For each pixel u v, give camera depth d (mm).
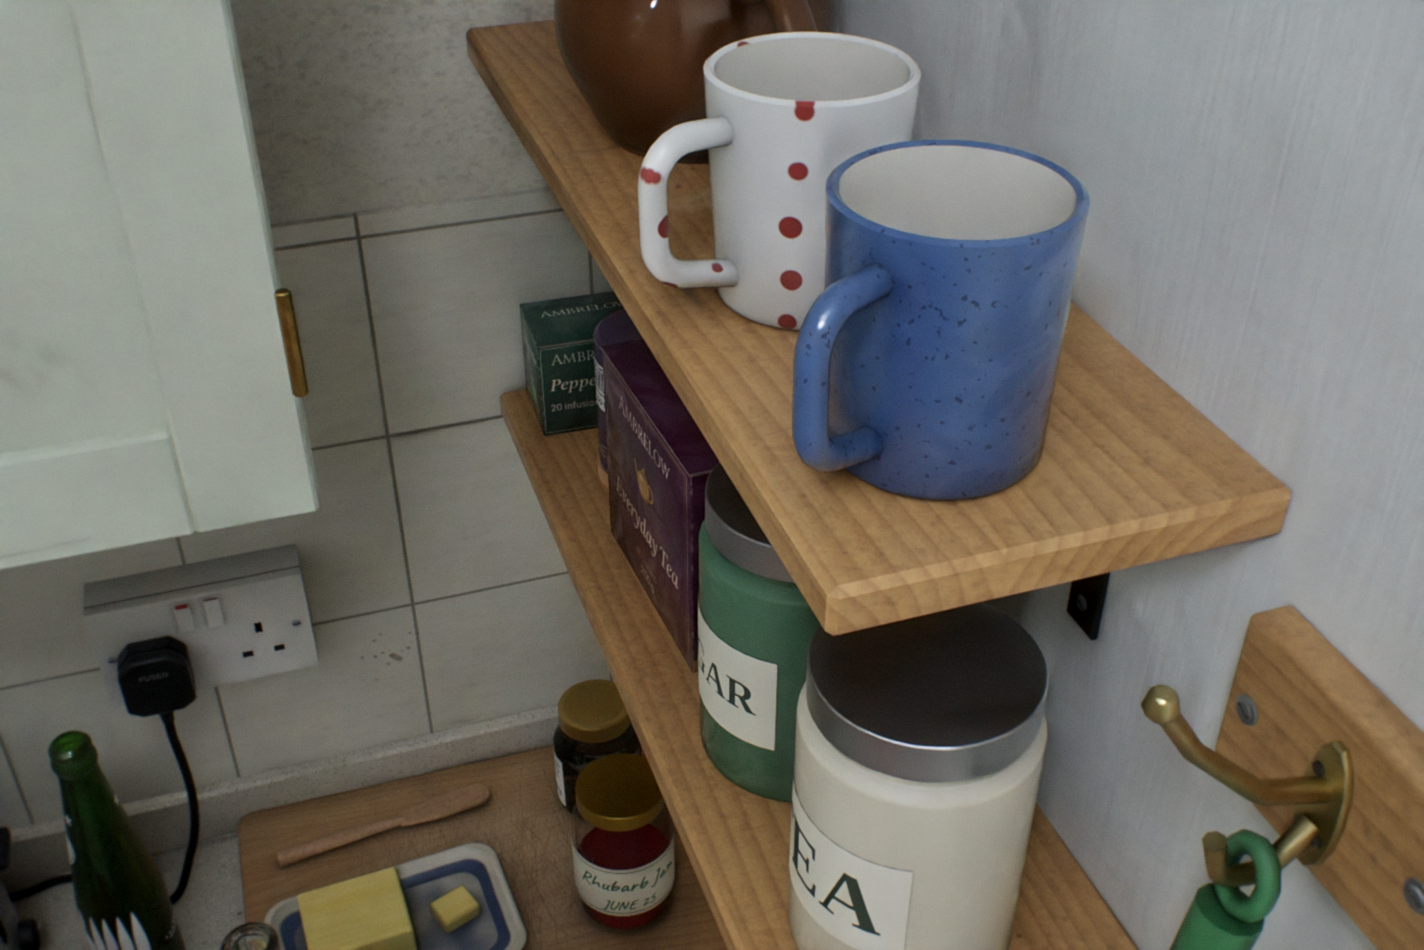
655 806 1026
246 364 624
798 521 475
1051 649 681
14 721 1075
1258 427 505
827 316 423
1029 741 557
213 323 609
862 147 532
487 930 1074
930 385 454
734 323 585
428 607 1143
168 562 1046
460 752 1218
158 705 1033
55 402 612
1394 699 465
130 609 1012
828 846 584
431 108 940
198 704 1121
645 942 1073
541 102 789
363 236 962
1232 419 519
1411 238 422
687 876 1123
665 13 656
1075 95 576
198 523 657
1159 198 536
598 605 847
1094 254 584
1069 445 512
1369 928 469
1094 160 572
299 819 1169
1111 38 546
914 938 590
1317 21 442
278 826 1163
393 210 962
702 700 725
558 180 714
